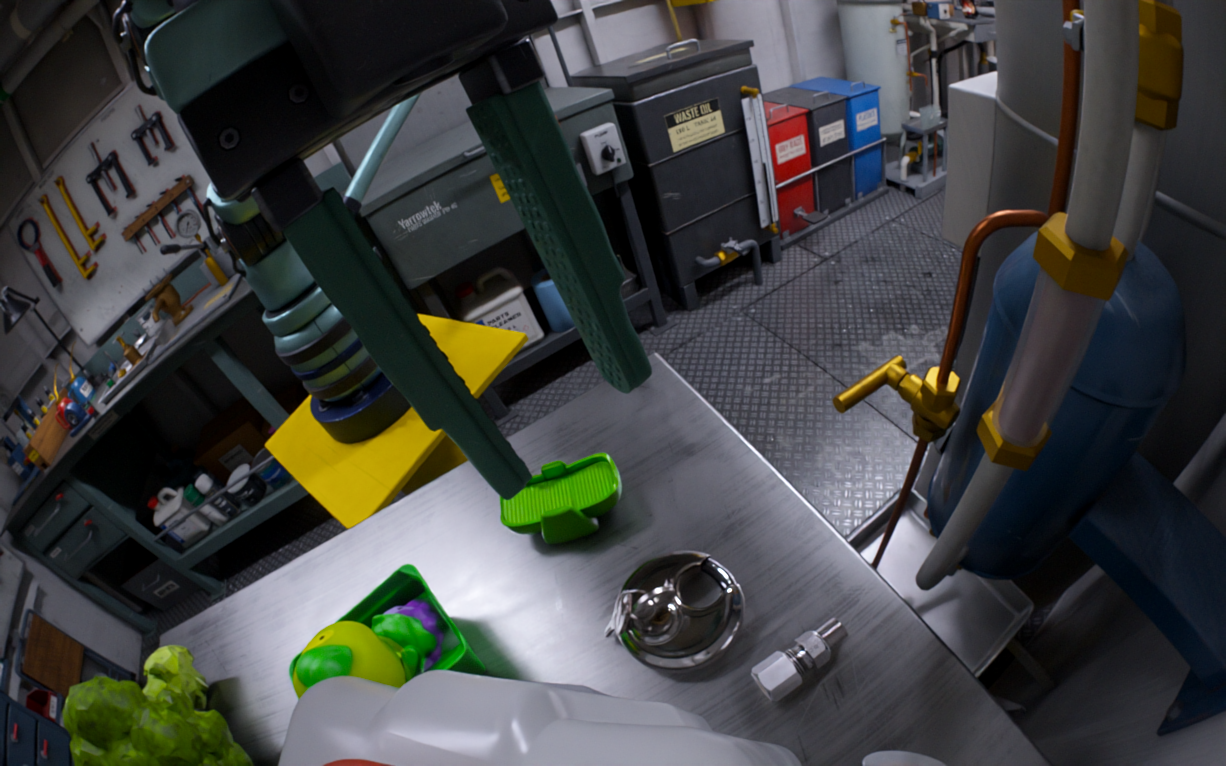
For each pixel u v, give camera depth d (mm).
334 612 298
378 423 565
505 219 1335
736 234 1775
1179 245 173
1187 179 143
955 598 520
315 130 72
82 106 836
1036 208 314
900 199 2058
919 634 189
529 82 100
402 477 508
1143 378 126
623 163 1352
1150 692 146
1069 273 93
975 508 186
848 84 1862
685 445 325
